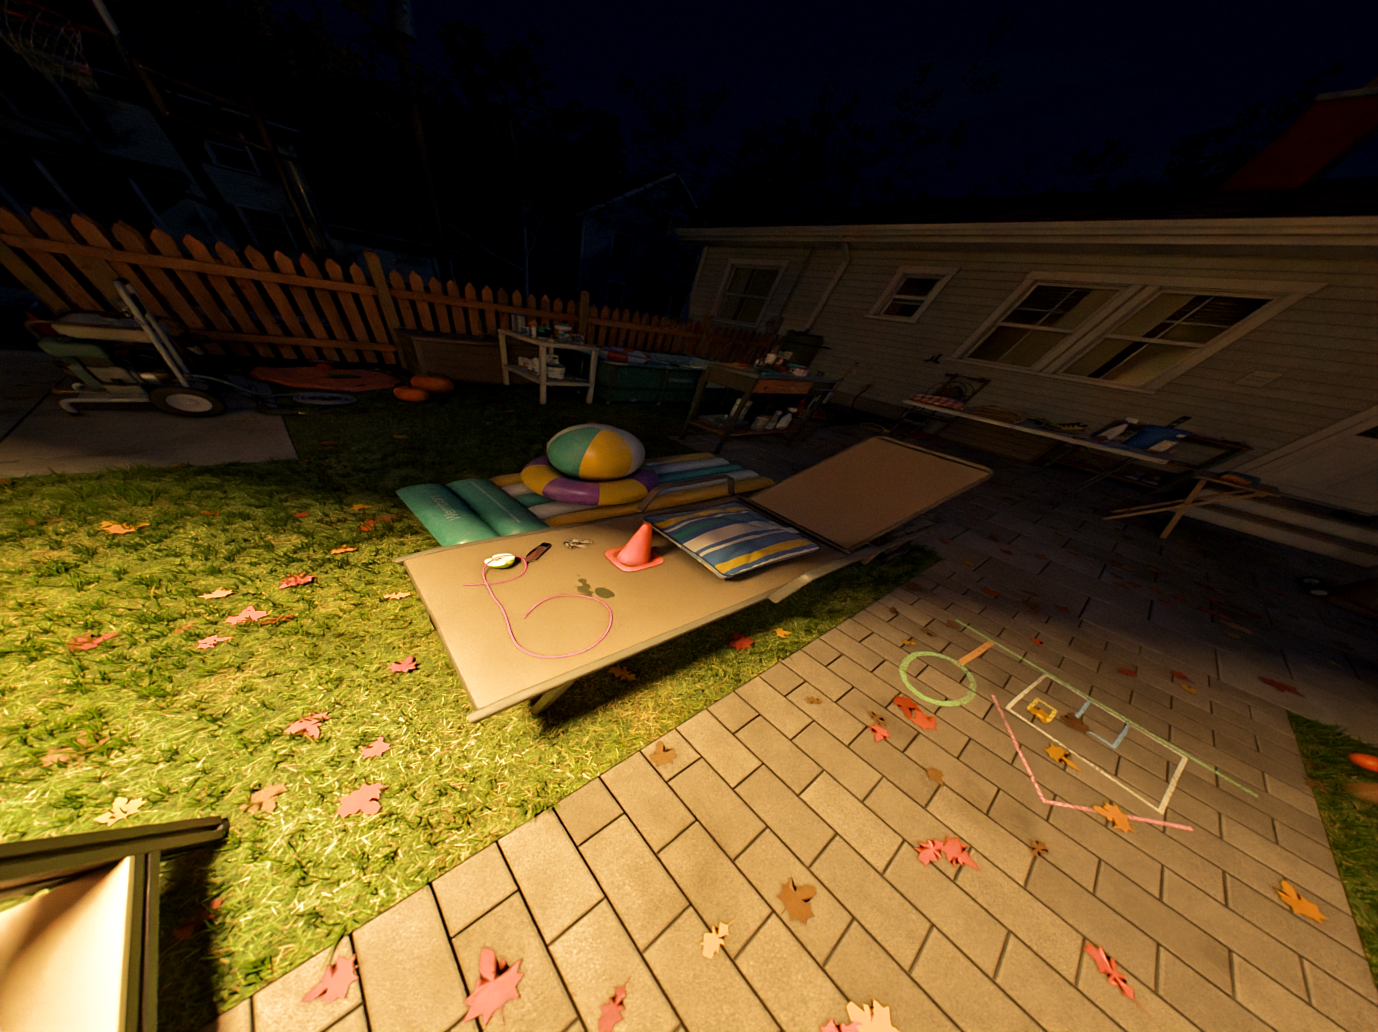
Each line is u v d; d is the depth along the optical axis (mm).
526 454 2267
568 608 874
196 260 2548
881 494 1433
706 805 765
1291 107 8649
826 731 952
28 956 395
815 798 808
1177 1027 592
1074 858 781
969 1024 562
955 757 947
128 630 909
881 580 1623
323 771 719
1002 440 4347
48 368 2314
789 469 2774
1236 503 3247
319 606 1056
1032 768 947
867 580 1606
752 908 639
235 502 1418
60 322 1844
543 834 684
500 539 1064
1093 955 650
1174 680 1331
